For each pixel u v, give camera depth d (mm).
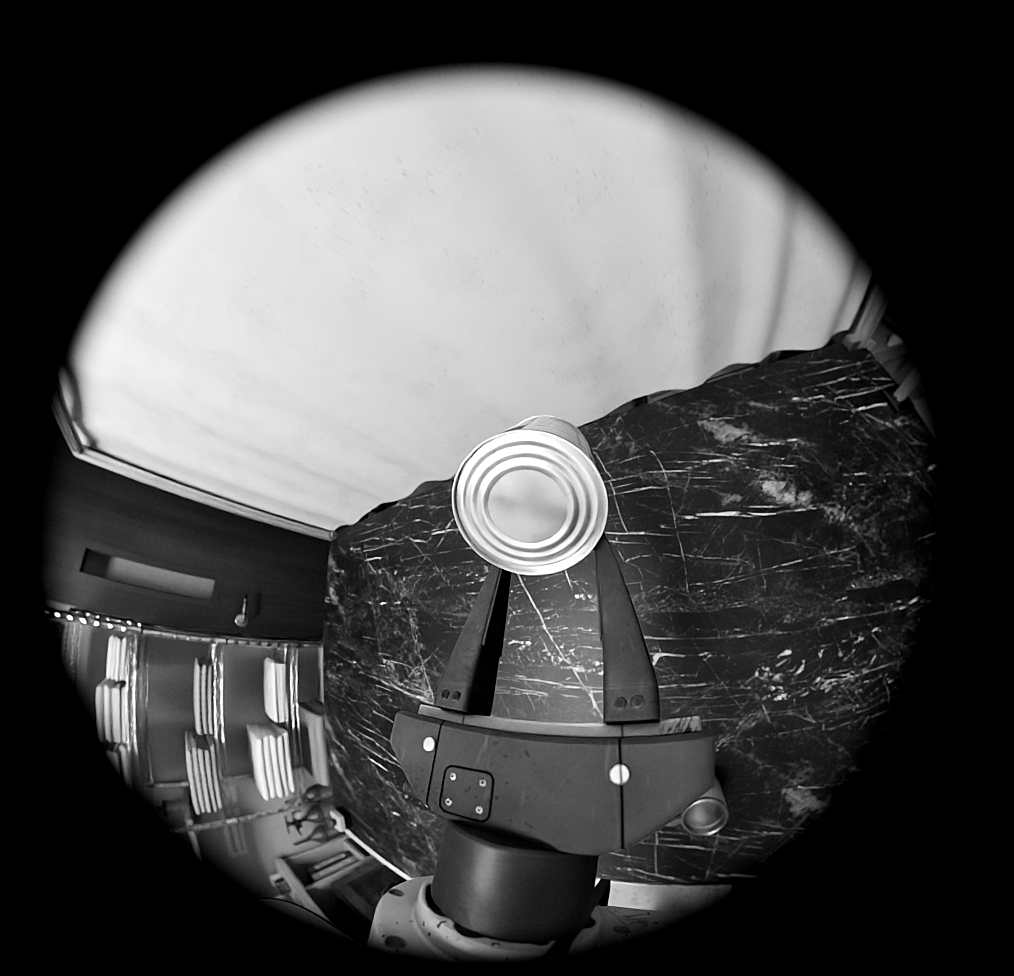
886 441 197
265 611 1088
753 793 193
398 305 329
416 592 718
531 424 137
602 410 550
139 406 320
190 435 455
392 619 741
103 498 507
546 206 207
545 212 214
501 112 106
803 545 282
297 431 541
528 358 422
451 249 249
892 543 175
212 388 366
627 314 347
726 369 561
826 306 213
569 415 562
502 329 367
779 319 291
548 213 215
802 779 155
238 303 240
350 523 1022
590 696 409
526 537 135
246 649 1022
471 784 66
